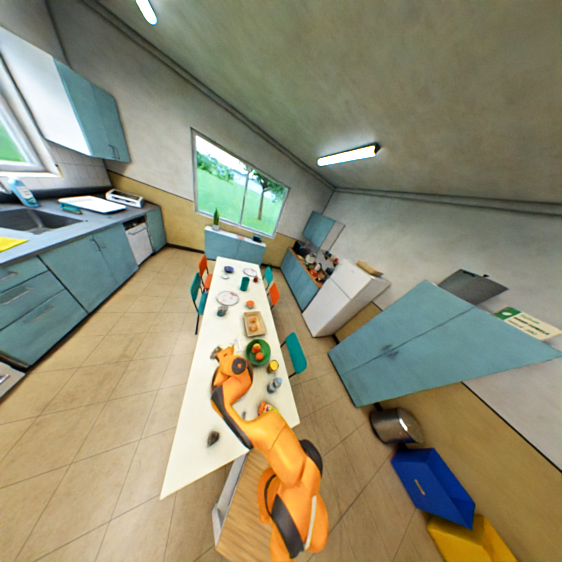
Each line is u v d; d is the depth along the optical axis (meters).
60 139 1.331
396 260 1.865
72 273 1.152
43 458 0.786
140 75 1.571
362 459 1.379
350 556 0.933
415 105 0.810
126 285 1.831
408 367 1.308
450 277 1.215
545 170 0.801
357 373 1.764
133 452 0.912
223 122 1.992
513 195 1.064
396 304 1.453
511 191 1.039
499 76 0.565
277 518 0.334
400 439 1.427
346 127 1.236
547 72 0.504
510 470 1.027
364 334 1.735
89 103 1.360
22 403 0.890
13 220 1.105
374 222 2.208
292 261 3.562
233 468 0.949
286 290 3.492
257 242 3.349
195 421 0.689
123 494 0.796
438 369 1.132
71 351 1.158
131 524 0.745
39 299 0.963
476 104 0.678
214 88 1.676
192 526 0.804
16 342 0.877
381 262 2.042
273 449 0.388
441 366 1.119
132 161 1.983
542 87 0.540
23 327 0.901
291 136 1.877
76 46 1.373
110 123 1.600
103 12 1.293
